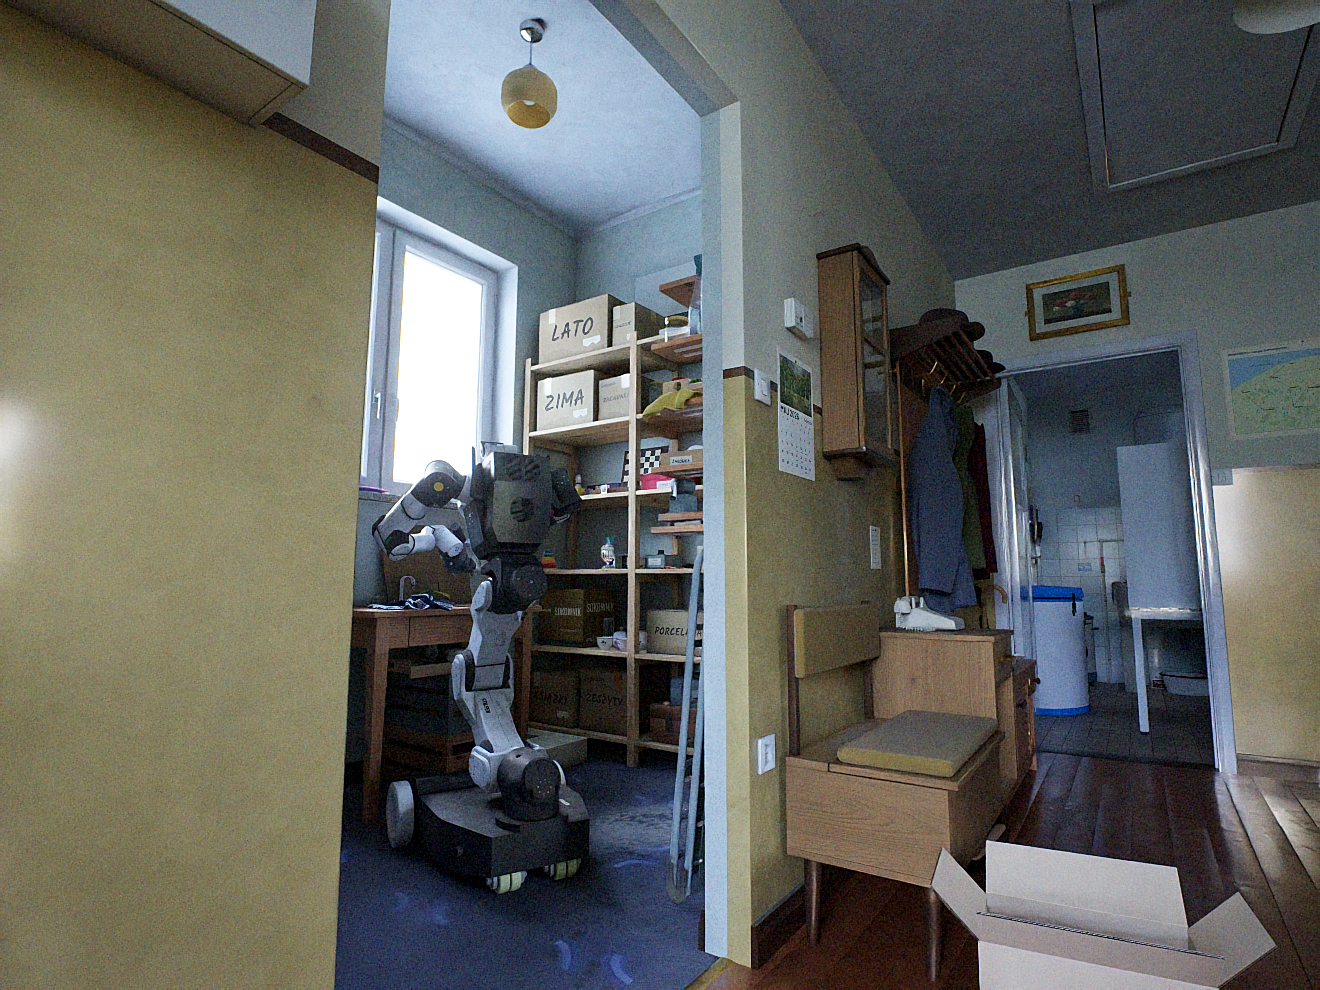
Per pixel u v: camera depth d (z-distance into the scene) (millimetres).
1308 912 1749
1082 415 6263
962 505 2648
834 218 2338
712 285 1780
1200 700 5000
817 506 2030
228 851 686
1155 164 2858
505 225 3896
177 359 680
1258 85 2384
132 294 651
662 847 2237
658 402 1835
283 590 751
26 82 593
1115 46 2224
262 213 759
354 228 851
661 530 1808
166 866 641
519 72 2614
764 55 1946
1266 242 3198
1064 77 2370
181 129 695
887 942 1635
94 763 602
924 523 2618
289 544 760
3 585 561
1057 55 2270
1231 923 1177
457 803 2141
